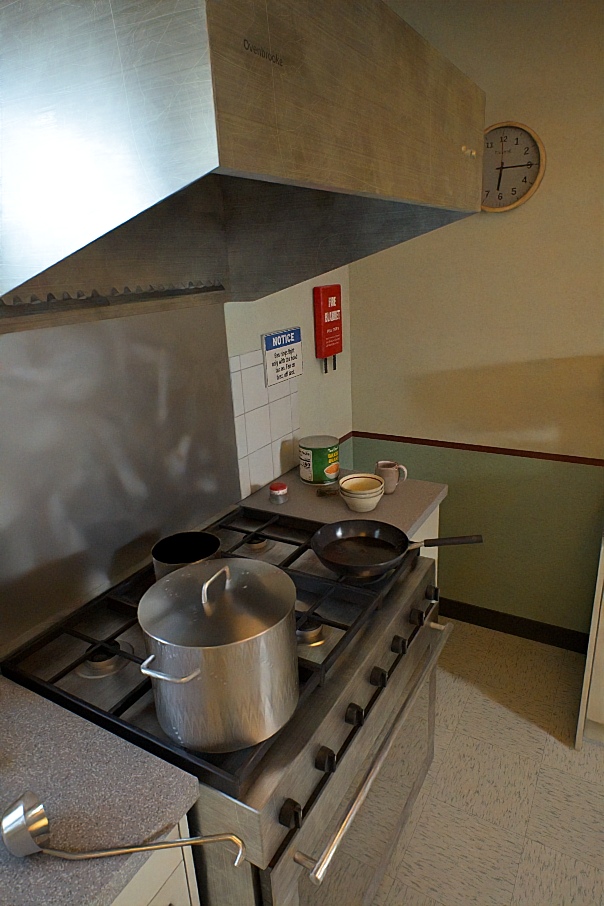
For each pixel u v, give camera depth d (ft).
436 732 7.017
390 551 5.235
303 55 2.093
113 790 3.028
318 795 3.545
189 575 3.541
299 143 2.140
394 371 8.448
